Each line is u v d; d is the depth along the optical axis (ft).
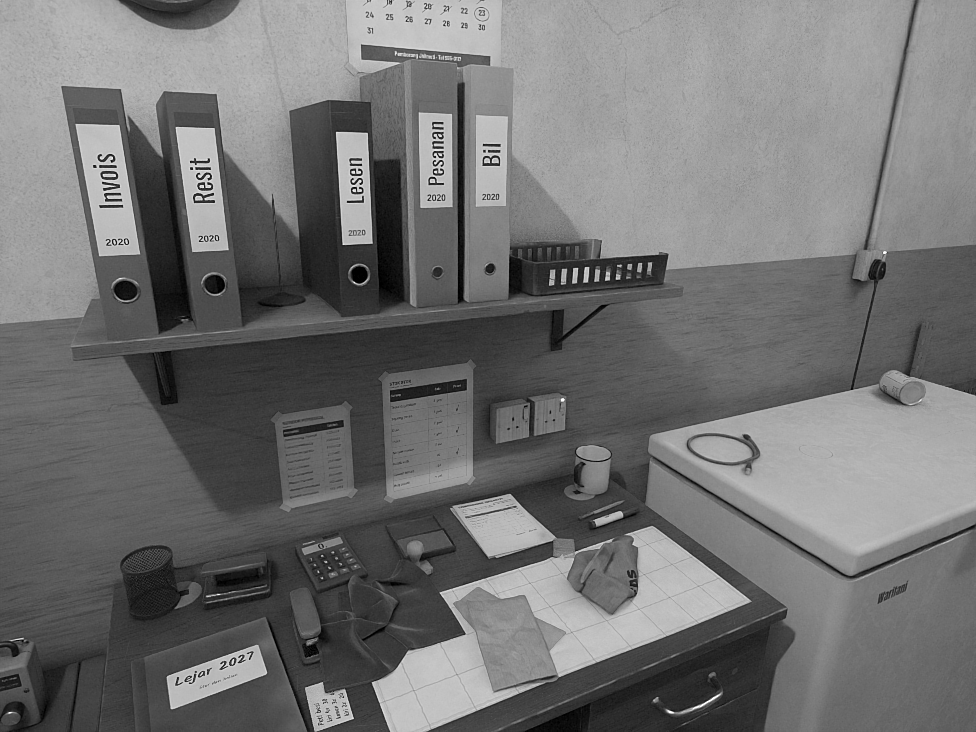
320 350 4.057
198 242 2.707
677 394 5.635
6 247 3.180
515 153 4.269
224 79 3.391
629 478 5.671
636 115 4.609
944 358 7.473
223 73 3.381
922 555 4.113
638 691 3.449
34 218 3.197
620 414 5.395
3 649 3.430
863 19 5.335
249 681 3.094
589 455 5.176
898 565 4.004
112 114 2.445
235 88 3.426
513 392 4.829
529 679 3.158
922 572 4.185
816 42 5.176
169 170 2.922
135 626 3.541
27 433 3.456
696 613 3.703
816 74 5.277
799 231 5.734
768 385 6.165
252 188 3.606
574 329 4.597
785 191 5.509
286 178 3.672
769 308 5.850
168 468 3.845
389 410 4.400
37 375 3.398
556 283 3.643
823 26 5.160
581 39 4.244
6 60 2.975
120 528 3.821
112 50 3.142
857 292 6.368
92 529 3.751
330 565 4.026
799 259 5.840
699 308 5.450
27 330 3.319
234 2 3.311
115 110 2.446
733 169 5.171
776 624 4.293
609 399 5.289
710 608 3.746
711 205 5.177
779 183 5.449
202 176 2.643
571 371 5.022
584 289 3.747
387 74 3.222
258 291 3.644
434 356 4.437
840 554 3.784
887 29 5.494
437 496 4.793
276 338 2.932
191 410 3.807
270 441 4.083
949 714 5.156
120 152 2.492
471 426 4.745
